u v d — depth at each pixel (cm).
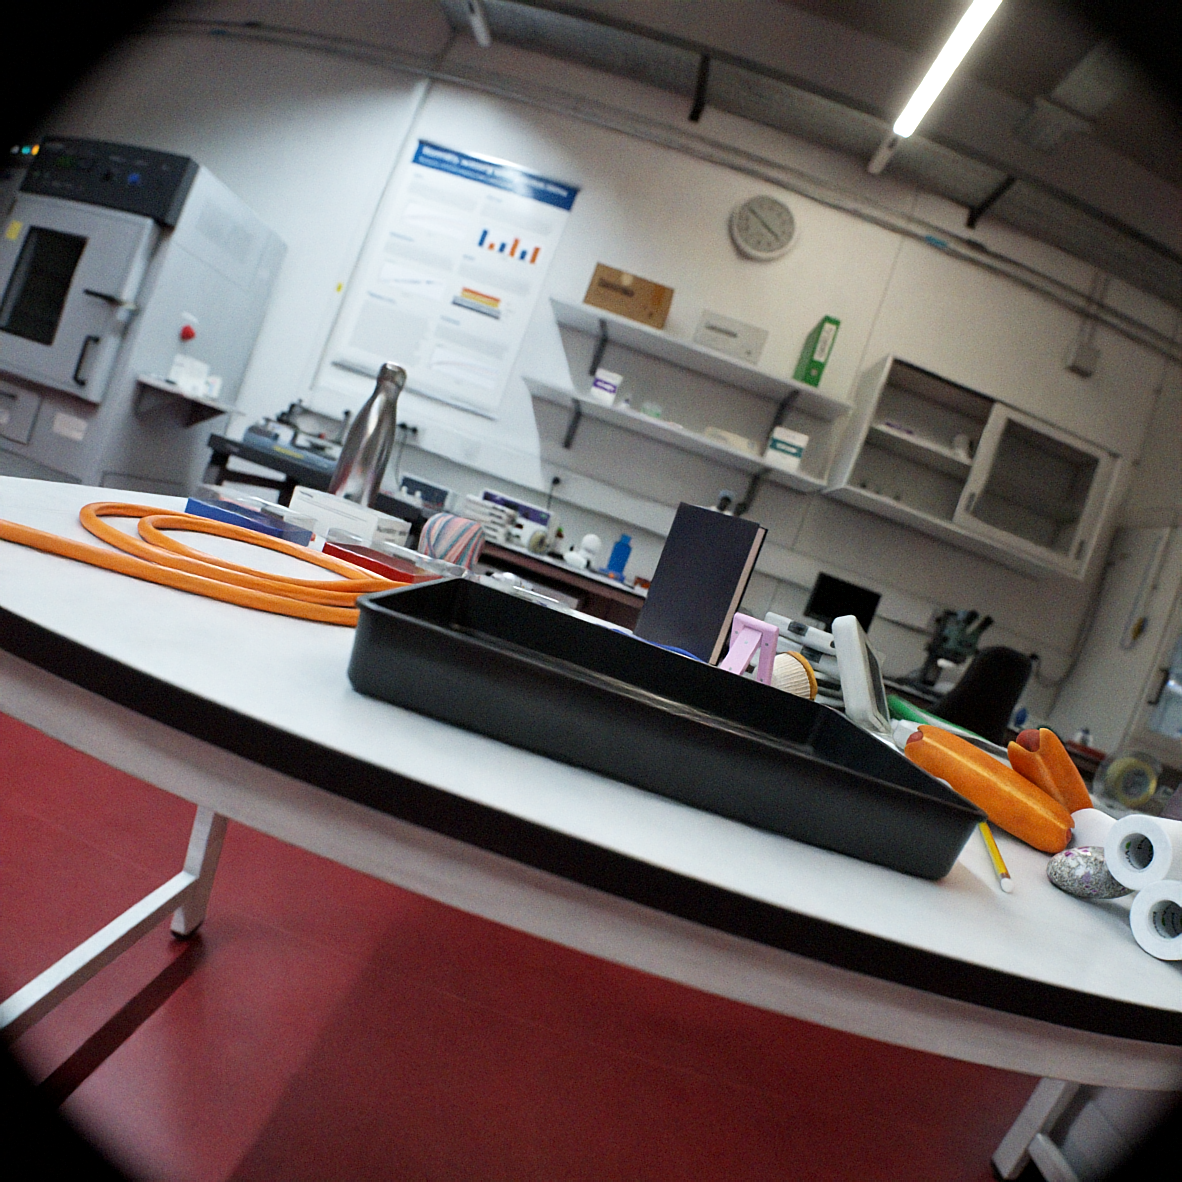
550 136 299.6
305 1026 95.4
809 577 305.5
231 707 24.9
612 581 265.0
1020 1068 27.9
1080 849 39.9
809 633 83.7
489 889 27.5
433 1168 79.5
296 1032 93.5
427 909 138.1
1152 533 283.2
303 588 45.2
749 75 264.8
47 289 252.1
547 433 309.8
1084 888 38.6
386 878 27.5
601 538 313.0
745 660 62.2
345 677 33.3
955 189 287.6
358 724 27.9
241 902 117.2
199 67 297.7
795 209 300.7
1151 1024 25.4
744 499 310.8
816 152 298.4
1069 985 25.4
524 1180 82.4
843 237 301.3
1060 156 296.0
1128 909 40.4
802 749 55.9
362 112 299.5
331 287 306.0
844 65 294.8
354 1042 96.1
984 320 303.1
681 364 303.9
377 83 298.3
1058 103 226.6
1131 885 35.2
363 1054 94.5
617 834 26.4
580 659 55.1
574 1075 105.9
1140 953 32.0
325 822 27.4
